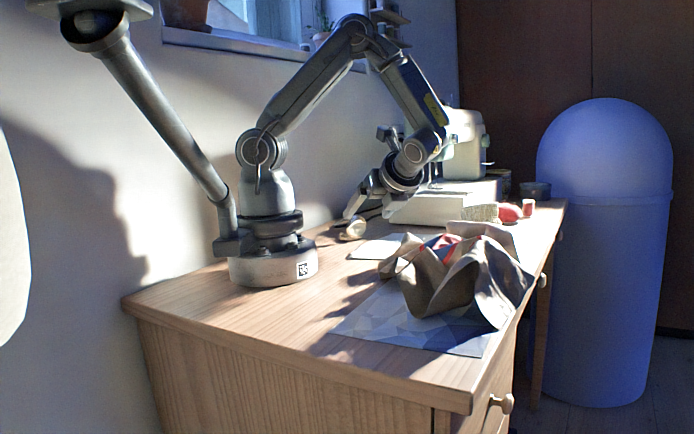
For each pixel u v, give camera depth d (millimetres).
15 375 505
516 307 522
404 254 682
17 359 507
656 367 1569
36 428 528
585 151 1244
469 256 475
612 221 1237
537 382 1380
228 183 819
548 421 1343
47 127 526
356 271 703
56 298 549
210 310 570
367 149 1277
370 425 446
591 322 1326
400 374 393
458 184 1123
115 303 628
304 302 584
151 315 589
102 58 276
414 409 412
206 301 603
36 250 524
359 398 446
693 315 1670
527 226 934
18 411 509
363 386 413
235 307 577
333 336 479
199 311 568
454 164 1198
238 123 830
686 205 1607
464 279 516
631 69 1607
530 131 1876
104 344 613
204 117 757
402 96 626
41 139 520
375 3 1251
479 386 372
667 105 1569
